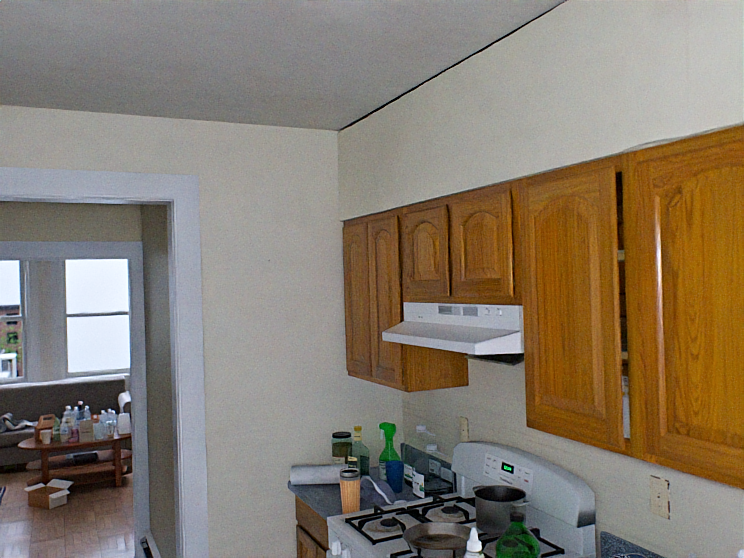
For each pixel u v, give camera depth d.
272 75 2.415
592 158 1.751
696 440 1.489
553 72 1.880
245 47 2.124
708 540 1.831
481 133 2.203
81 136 2.818
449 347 2.184
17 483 6.433
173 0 1.761
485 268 2.203
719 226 1.420
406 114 2.667
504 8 1.876
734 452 1.401
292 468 3.103
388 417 3.416
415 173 2.612
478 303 2.275
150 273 4.242
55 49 2.093
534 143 1.961
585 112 1.770
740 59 1.368
